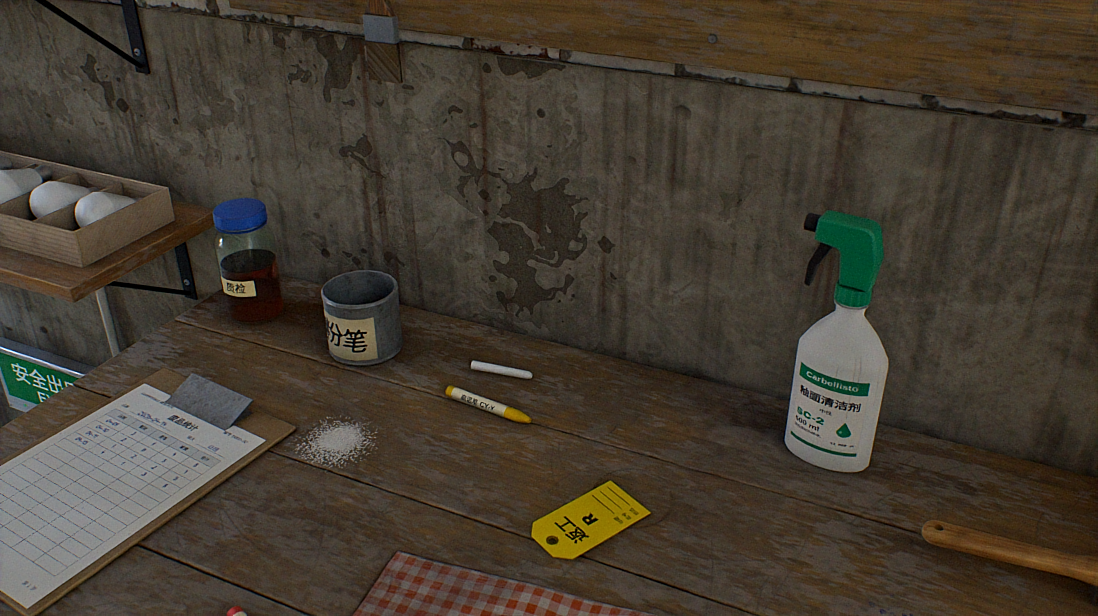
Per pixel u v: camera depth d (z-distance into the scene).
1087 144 0.859
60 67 1.388
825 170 0.972
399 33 1.120
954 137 0.905
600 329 1.183
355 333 1.122
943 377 1.017
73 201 1.308
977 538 0.841
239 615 0.796
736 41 0.934
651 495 0.947
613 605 0.824
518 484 0.961
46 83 1.417
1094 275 0.906
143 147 1.389
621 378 1.126
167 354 1.170
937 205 0.940
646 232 1.093
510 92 1.088
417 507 0.931
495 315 1.245
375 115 1.184
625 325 1.164
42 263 1.229
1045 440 1.000
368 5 1.048
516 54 1.067
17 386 1.782
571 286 1.172
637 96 1.024
